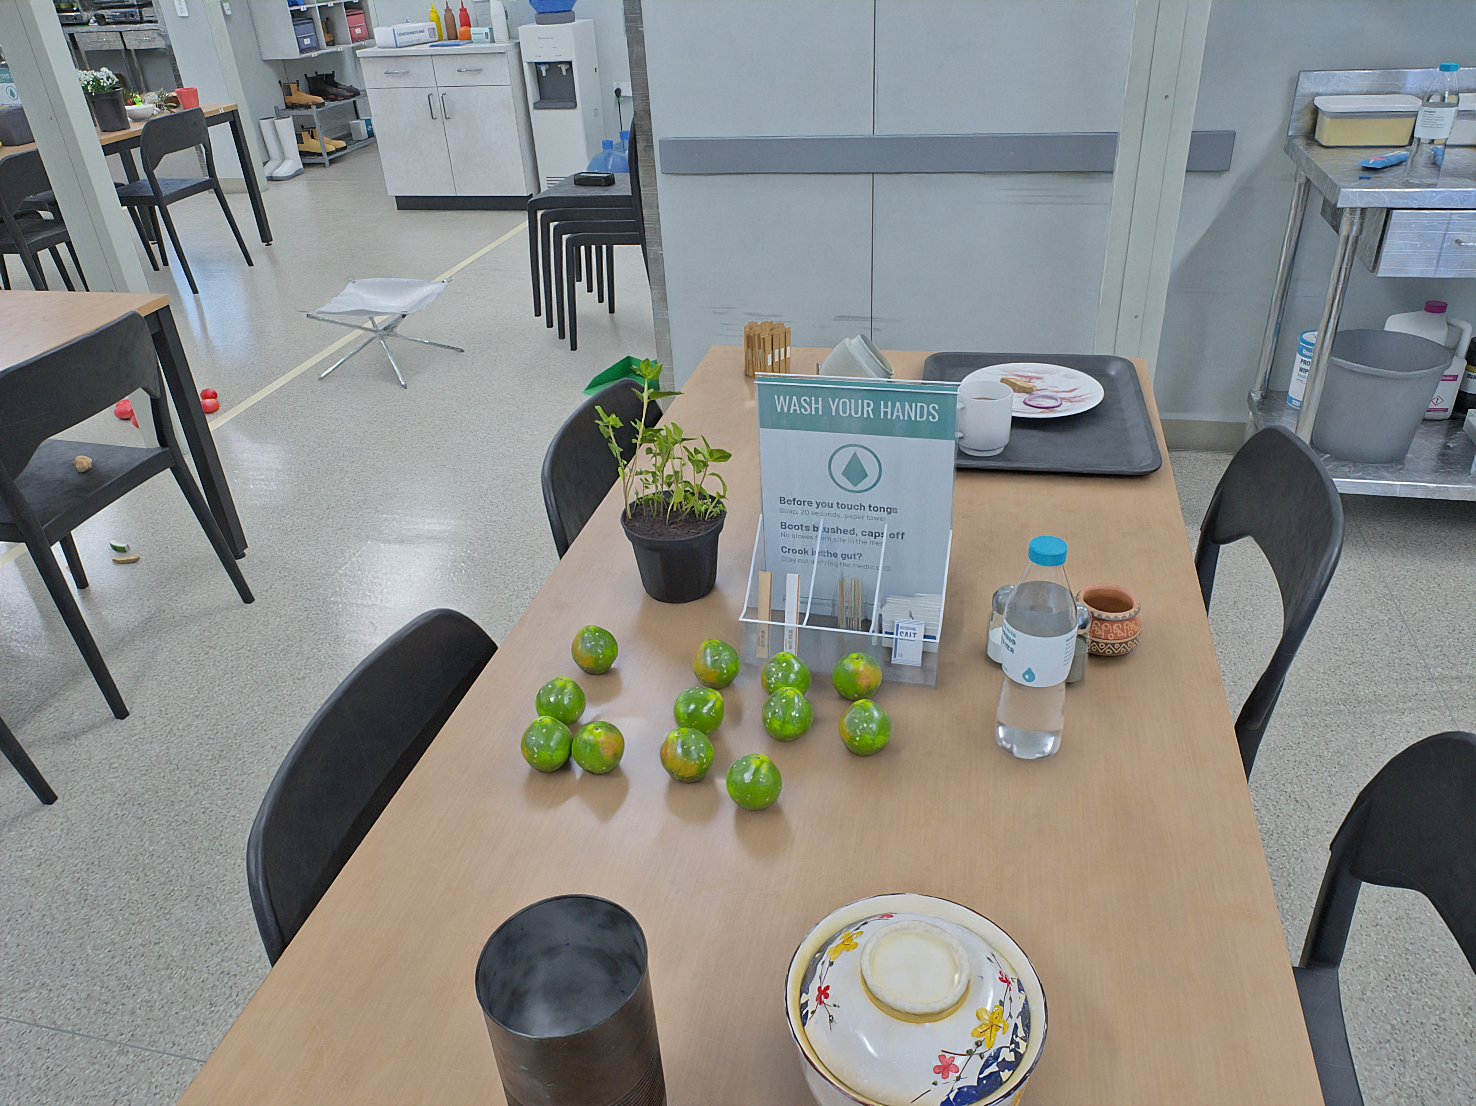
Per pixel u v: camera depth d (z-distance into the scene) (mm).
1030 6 2742
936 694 1145
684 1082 780
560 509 1542
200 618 2716
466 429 3649
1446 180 2247
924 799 1013
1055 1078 768
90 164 3127
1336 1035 1086
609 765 1045
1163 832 961
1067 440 1650
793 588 1184
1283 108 2722
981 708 1122
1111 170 2868
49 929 1877
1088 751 1057
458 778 1072
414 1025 833
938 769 1046
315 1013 847
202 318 4891
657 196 3218
